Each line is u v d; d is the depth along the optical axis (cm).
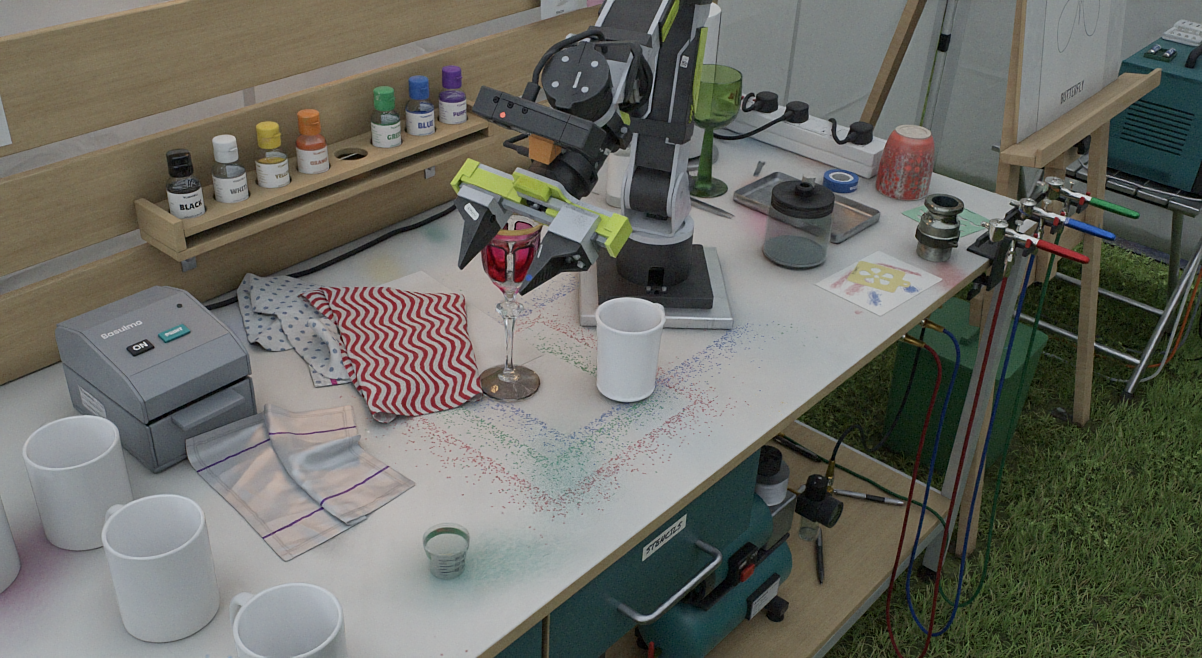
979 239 149.9
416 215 163.9
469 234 107.6
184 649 95.7
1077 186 320.0
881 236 165.5
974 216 172.4
